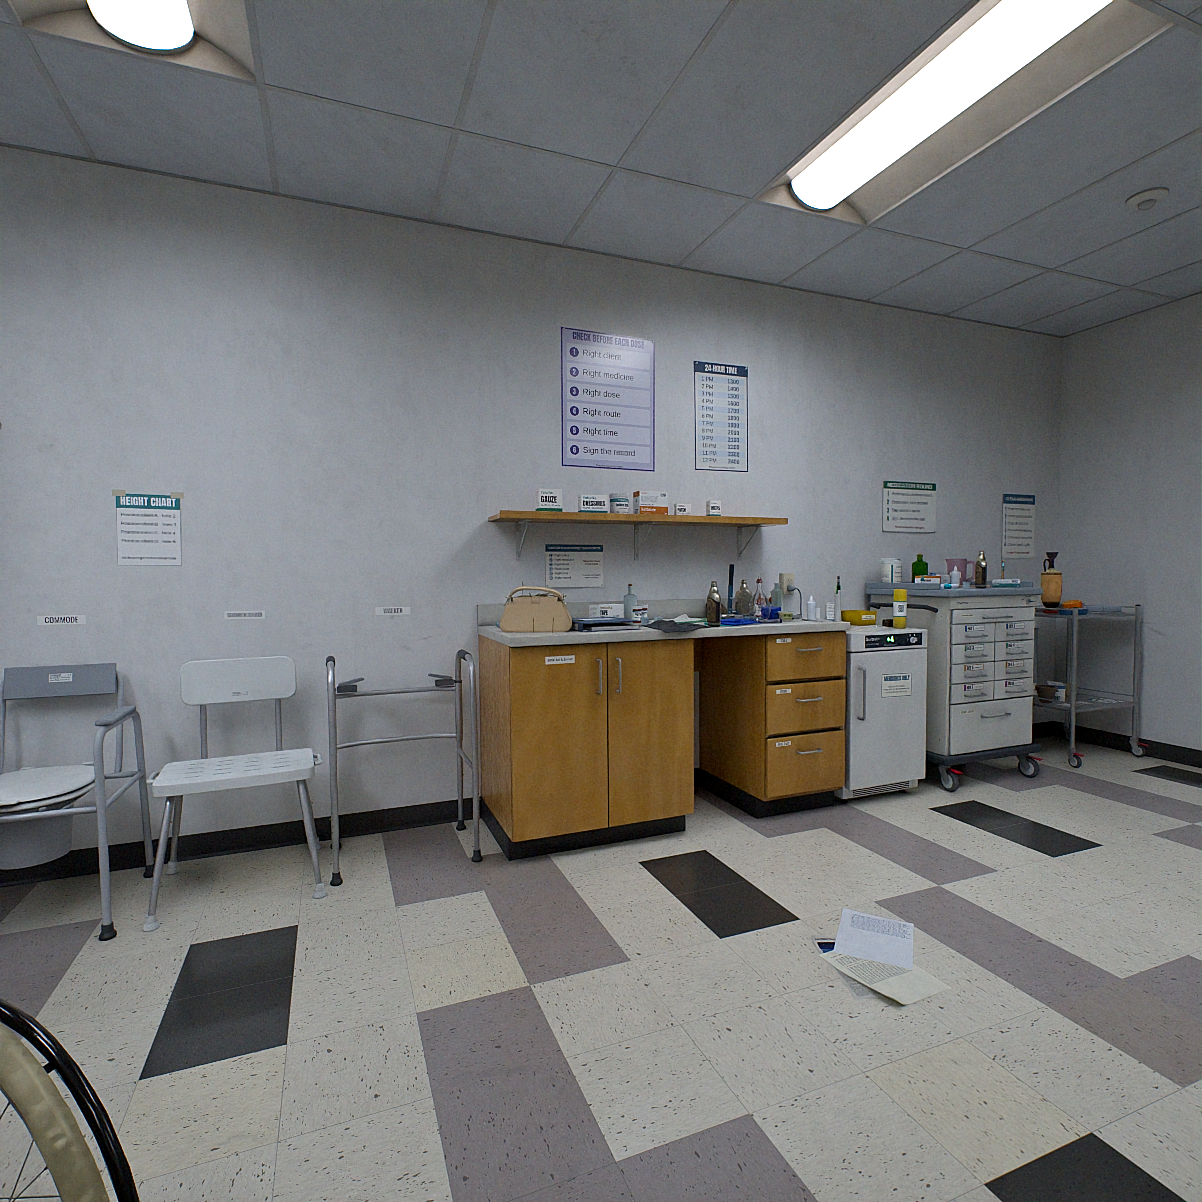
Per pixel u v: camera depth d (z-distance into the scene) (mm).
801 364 3741
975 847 2774
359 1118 1417
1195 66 2088
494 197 2779
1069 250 3285
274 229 2749
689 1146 1340
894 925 2168
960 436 4209
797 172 2769
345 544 2899
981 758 3519
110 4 1847
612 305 3310
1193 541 3862
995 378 4302
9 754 2496
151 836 2570
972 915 2228
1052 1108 1427
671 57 2032
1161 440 3997
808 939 2091
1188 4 1859
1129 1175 1268
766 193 2826
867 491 3952
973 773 3786
